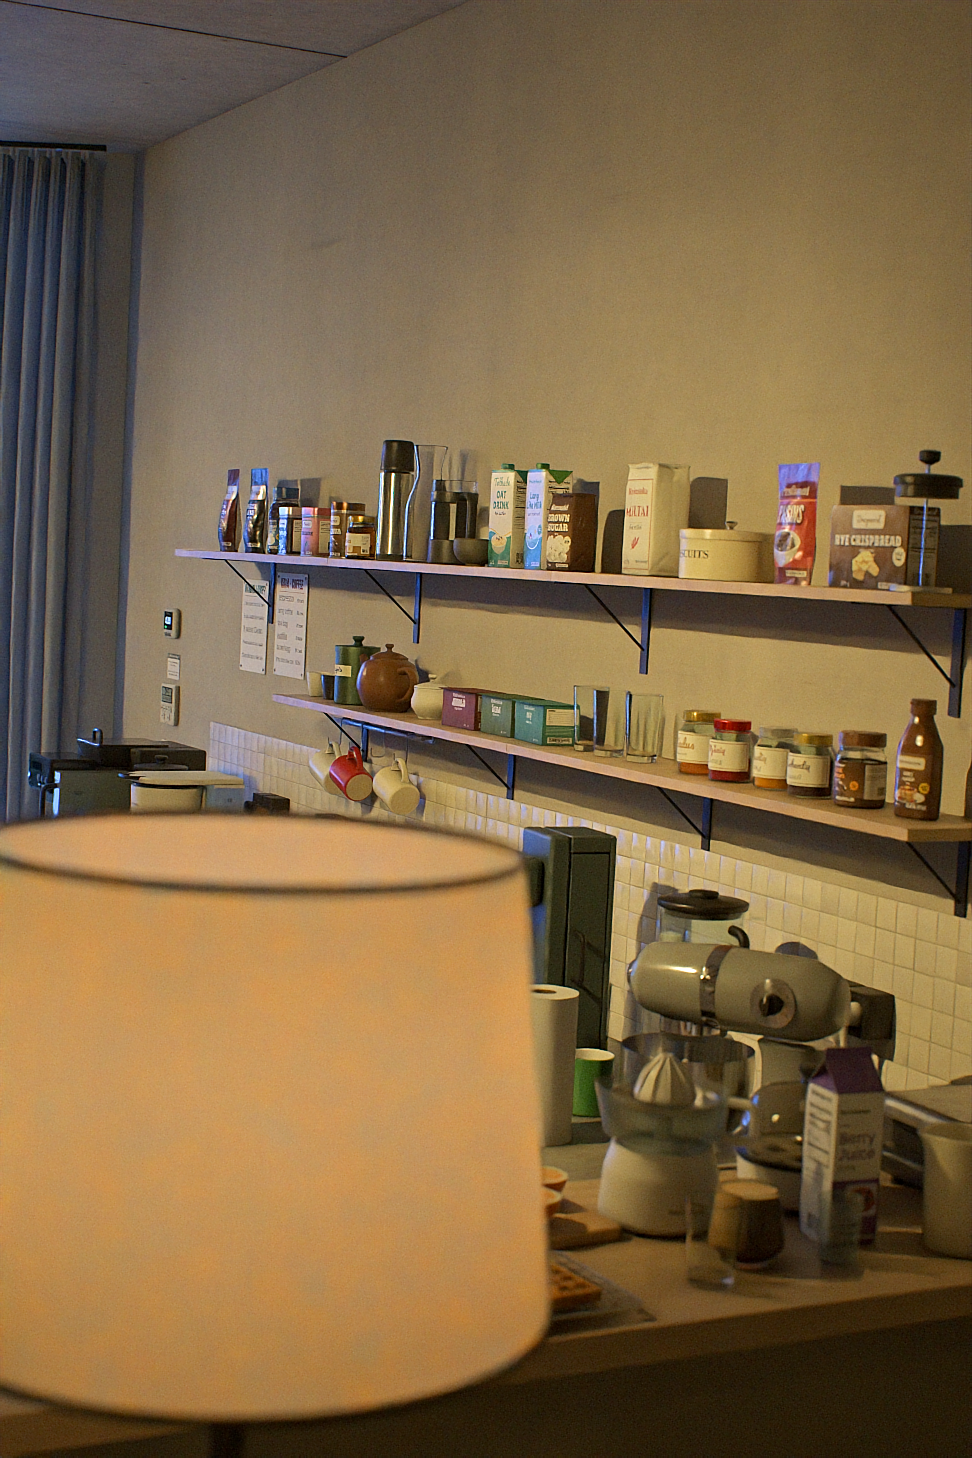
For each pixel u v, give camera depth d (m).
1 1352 1.141
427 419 4.905
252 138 5.905
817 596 3.201
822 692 3.560
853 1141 2.584
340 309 5.354
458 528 4.451
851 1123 2.581
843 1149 2.580
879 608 3.428
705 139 3.892
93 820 1.390
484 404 4.654
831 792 3.401
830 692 3.540
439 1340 1.160
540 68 4.447
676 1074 2.617
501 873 1.214
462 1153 1.175
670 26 4.002
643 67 4.085
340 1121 1.130
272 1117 1.119
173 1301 1.112
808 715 3.594
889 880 3.397
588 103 4.269
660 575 3.757
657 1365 2.573
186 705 6.330
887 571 3.176
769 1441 2.660
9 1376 1.137
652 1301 2.366
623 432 4.135
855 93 3.498
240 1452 1.300
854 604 3.486
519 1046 1.233
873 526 3.207
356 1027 1.135
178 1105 1.116
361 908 1.137
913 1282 2.475
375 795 5.116
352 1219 1.131
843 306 3.521
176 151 6.464
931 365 3.320
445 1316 1.163
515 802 4.492
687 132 3.946
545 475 4.128
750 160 3.764
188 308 6.353
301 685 5.550
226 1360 1.112
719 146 3.851
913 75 3.367
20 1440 1.979
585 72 4.281
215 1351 1.111
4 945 1.168
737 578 3.542
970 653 3.232
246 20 5.016
